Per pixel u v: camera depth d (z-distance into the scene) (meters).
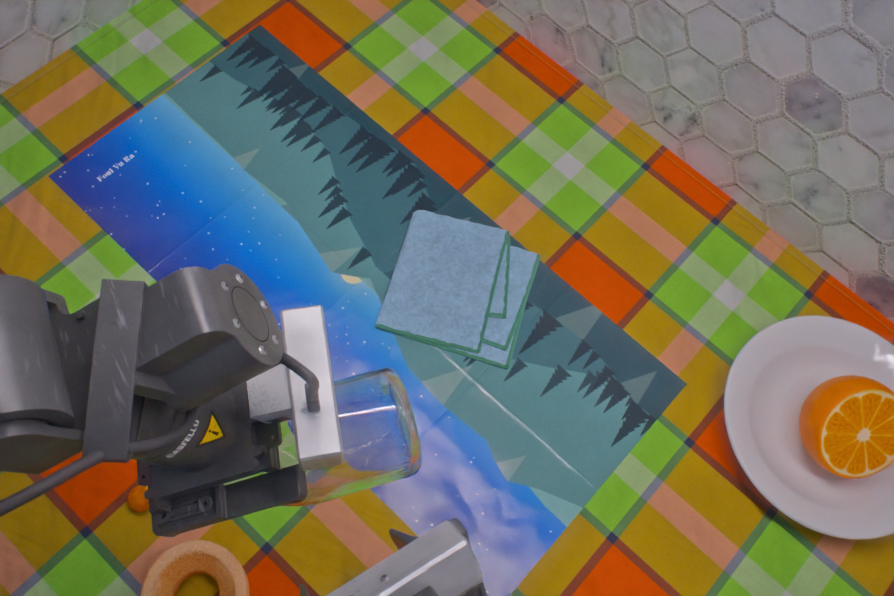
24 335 0.389
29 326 0.393
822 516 0.862
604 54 1.034
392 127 1.042
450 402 0.908
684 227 1.022
